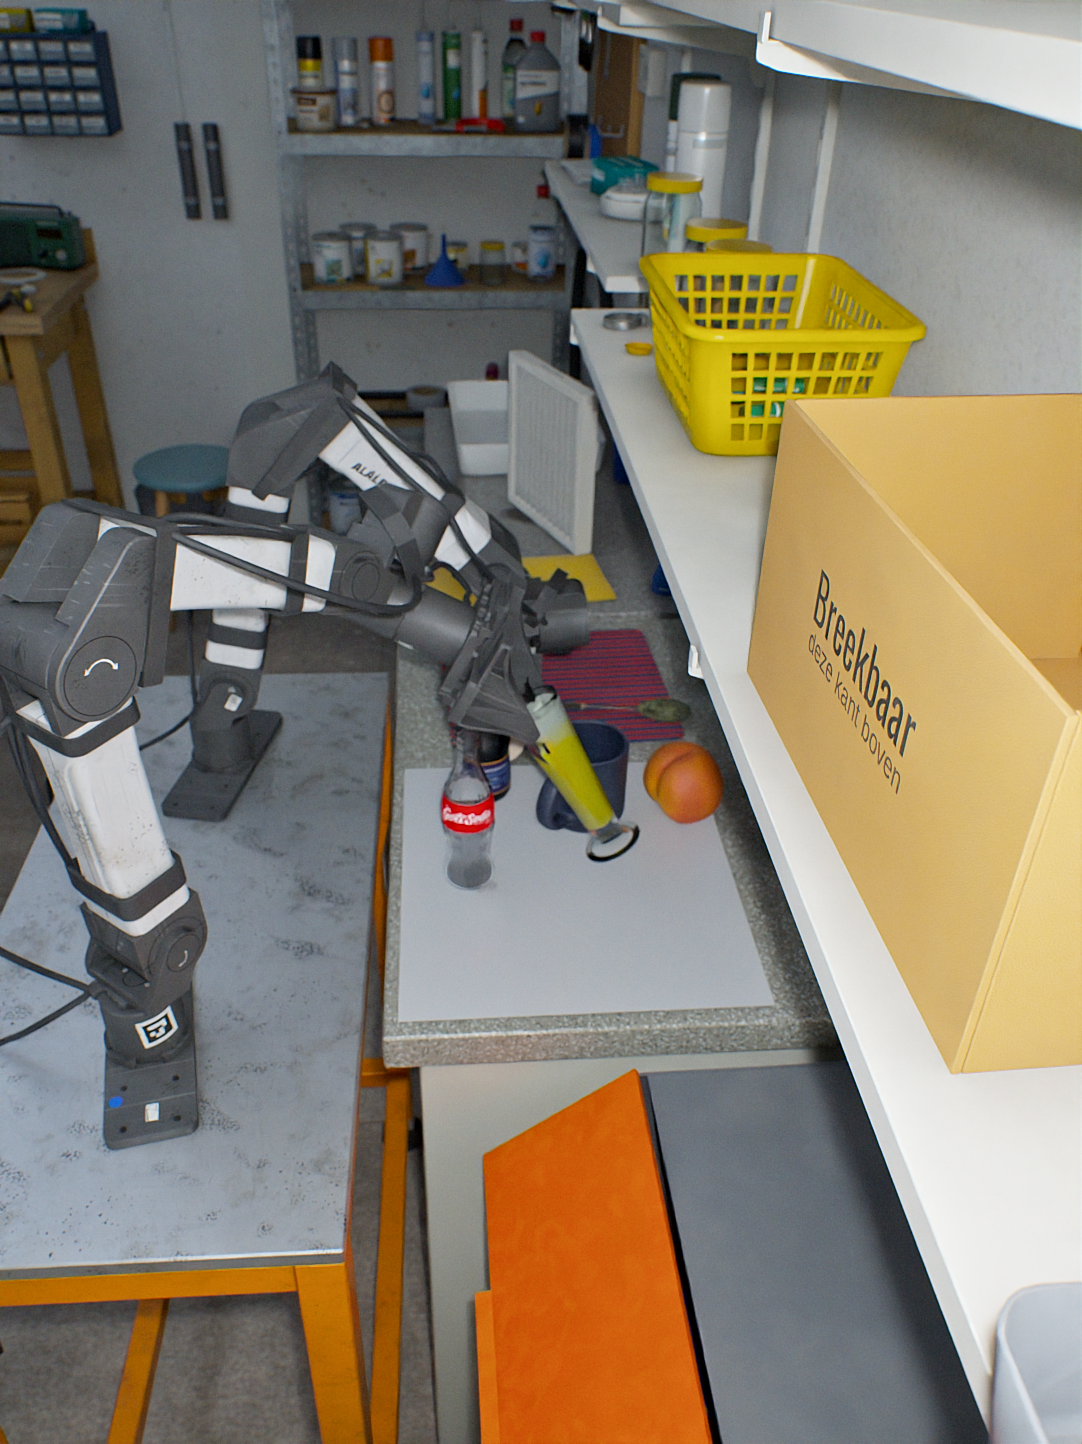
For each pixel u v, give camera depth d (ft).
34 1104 3.038
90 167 10.744
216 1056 3.178
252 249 10.928
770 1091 3.225
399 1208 5.429
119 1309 5.705
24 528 10.997
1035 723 1.236
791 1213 2.917
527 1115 3.579
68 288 10.275
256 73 10.145
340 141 9.757
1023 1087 1.462
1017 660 1.267
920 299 3.411
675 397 3.496
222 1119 3.010
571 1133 3.255
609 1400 2.659
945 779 1.450
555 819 3.980
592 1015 3.397
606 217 5.688
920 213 3.397
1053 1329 1.060
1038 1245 1.284
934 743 1.476
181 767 4.274
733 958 3.594
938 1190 1.338
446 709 4.731
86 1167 2.887
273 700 4.661
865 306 3.429
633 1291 2.803
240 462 3.516
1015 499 2.127
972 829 1.386
